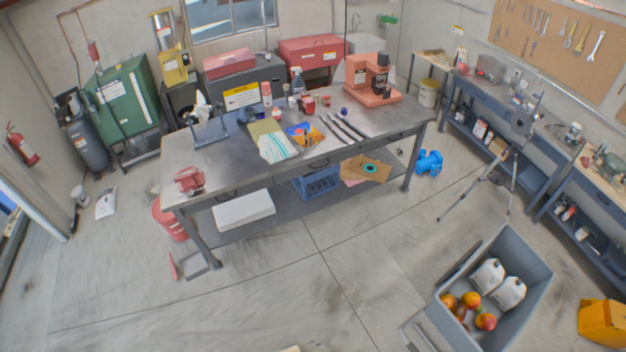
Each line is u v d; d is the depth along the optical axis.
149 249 1.987
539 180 2.178
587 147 1.581
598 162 1.424
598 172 1.313
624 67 1.120
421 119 1.790
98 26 1.894
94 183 2.592
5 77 1.311
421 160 2.570
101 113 2.092
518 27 1.975
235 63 2.613
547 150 1.733
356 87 1.995
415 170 2.632
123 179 2.644
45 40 1.597
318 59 3.067
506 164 2.385
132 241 2.029
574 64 1.542
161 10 1.941
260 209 1.984
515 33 2.020
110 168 2.702
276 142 1.568
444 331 1.180
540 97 1.770
